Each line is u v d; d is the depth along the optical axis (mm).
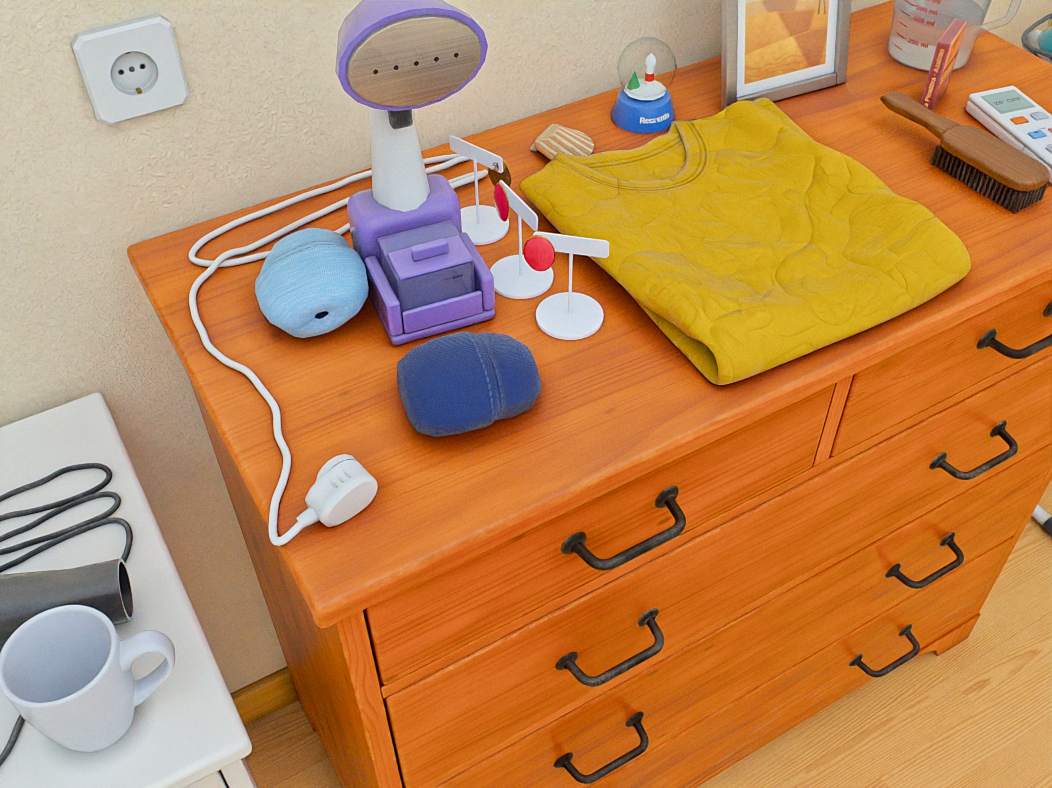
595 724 1157
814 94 1190
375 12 728
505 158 1107
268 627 1540
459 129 1153
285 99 1023
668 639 1114
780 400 869
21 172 934
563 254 993
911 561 1360
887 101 1117
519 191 1065
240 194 1063
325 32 1000
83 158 956
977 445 1224
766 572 1137
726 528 1018
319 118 1055
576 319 922
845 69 1192
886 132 1134
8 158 921
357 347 907
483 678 954
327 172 1100
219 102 989
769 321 865
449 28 738
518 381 820
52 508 988
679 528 889
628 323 924
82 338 1073
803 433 977
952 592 1541
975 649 1728
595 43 1176
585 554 871
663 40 1224
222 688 859
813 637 1349
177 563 1355
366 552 756
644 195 1024
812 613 1291
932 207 1038
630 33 1193
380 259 925
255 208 1050
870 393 996
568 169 1047
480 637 909
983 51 1254
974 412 1157
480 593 858
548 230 1019
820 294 900
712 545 1026
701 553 1025
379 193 902
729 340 848
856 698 1670
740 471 959
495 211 1035
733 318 861
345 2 992
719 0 1230
